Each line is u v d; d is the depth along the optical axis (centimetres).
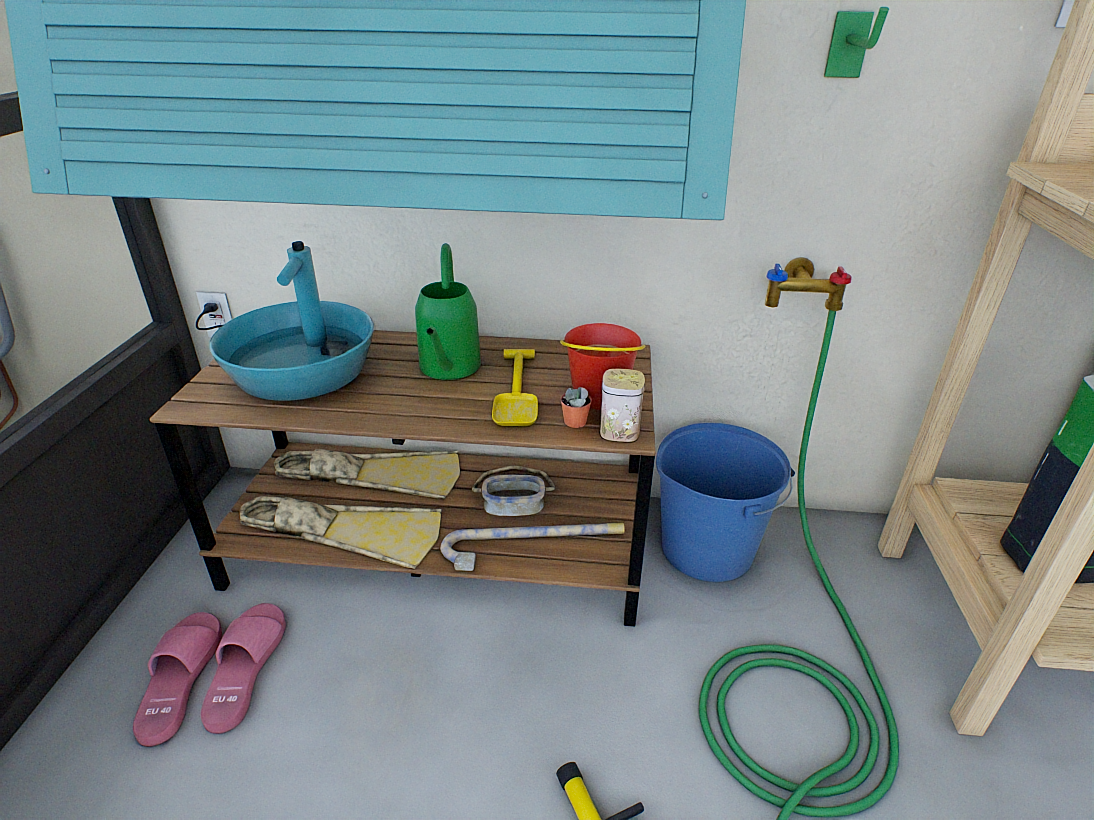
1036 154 110.4
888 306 142.7
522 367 138.0
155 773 114.5
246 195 93.9
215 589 147.9
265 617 135.4
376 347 147.1
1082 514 94.1
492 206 91.2
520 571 137.4
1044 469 115.5
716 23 83.4
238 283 155.0
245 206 145.0
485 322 154.0
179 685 125.6
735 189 133.2
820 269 139.9
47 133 94.3
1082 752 119.1
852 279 140.4
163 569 153.2
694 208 89.0
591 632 139.7
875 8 115.2
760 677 131.2
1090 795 112.9
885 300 142.1
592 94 86.2
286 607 144.4
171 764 115.8
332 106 89.9
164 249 151.9
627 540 145.5
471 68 86.8
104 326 164.8
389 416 124.5
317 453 161.3
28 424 121.2
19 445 117.3
